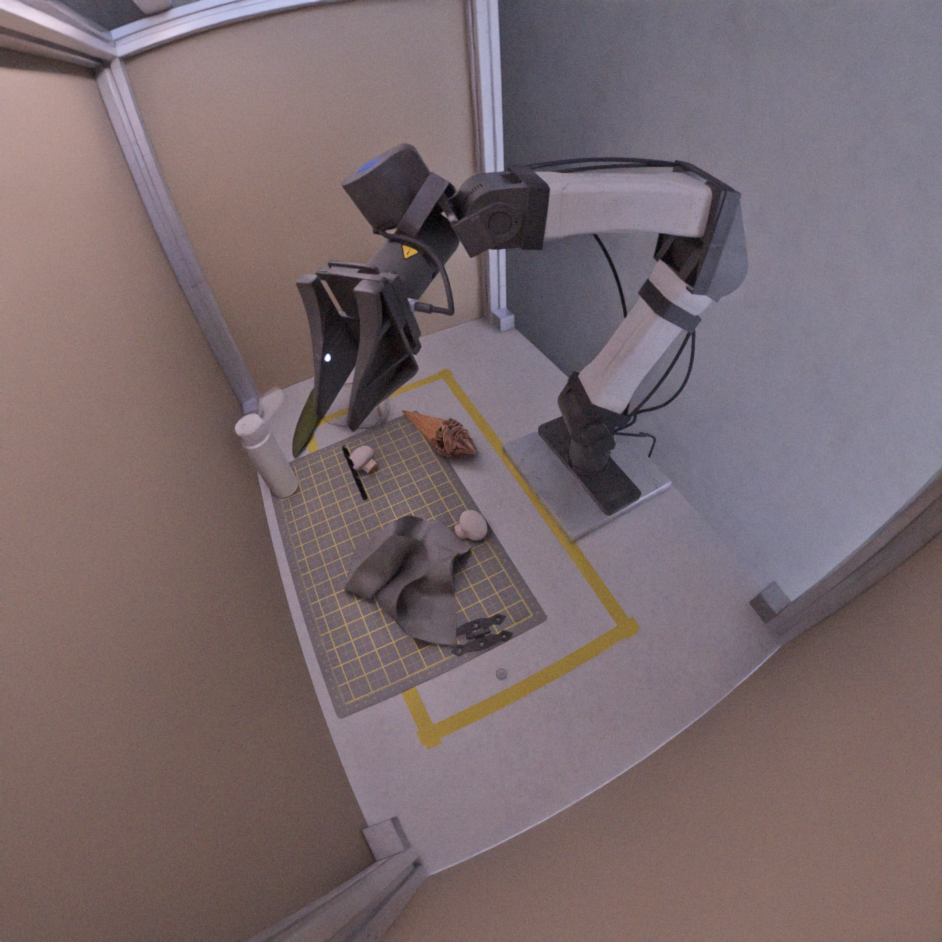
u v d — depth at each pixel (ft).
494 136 2.139
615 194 1.104
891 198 1.566
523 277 5.913
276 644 1.496
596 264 4.436
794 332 2.685
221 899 0.469
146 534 0.892
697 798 0.630
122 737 0.503
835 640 0.931
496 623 1.804
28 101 0.578
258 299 2.367
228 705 0.914
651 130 2.873
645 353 1.618
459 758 1.482
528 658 1.716
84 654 0.512
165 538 0.987
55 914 0.213
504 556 2.009
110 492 0.789
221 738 0.799
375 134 1.963
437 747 1.513
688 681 1.581
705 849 0.413
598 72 2.925
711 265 1.240
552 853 0.820
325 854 0.906
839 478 2.763
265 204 1.985
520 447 2.345
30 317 0.606
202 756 0.690
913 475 2.131
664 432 4.665
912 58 0.995
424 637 1.709
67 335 0.750
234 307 2.323
